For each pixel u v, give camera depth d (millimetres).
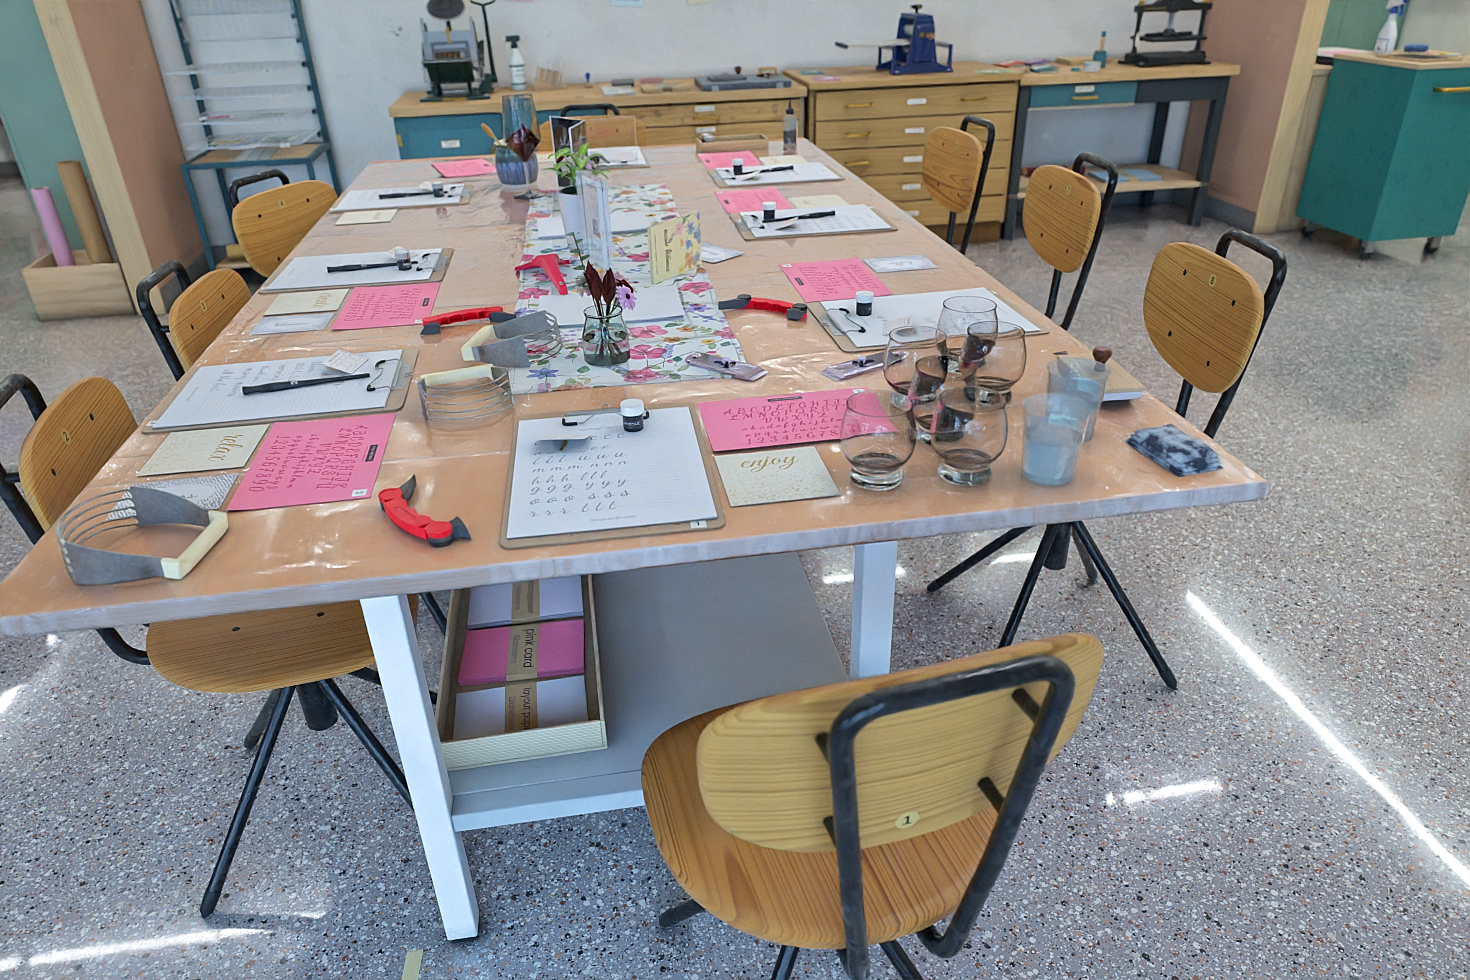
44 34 3679
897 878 1057
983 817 1126
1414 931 1470
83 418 1399
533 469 1196
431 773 1323
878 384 1412
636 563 1050
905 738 842
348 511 1129
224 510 1139
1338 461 2773
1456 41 6441
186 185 4267
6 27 3964
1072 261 2300
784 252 2033
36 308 4167
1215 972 1421
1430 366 3353
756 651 1674
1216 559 2356
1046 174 2442
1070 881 1564
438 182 2548
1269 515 2527
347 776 1808
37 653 2158
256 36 4438
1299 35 4430
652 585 1856
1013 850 1621
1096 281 4277
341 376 1460
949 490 1135
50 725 1951
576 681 1594
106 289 4180
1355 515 2516
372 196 2591
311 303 1810
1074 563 2358
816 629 1723
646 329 1640
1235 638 2091
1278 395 3177
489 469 1212
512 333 1603
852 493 1135
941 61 4961
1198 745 1819
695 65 4788
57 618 973
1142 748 1816
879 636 1333
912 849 1091
